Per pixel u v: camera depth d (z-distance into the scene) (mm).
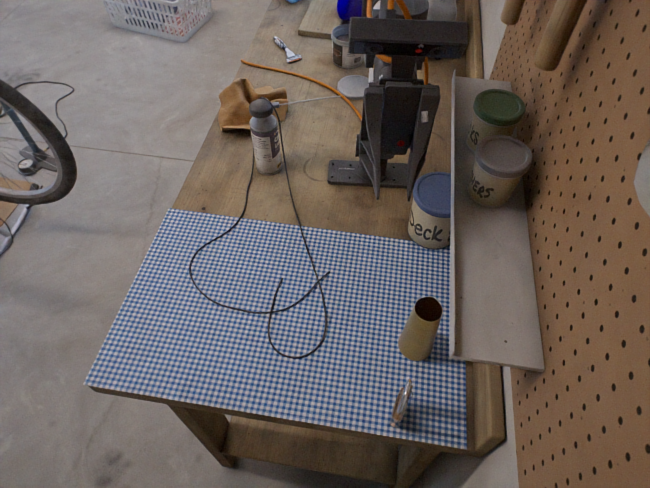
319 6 1476
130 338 813
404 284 886
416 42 480
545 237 542
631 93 393
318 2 1491
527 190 631
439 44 481
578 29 528
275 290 874
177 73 2798
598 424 374
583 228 448
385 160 993
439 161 1090
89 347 1751
